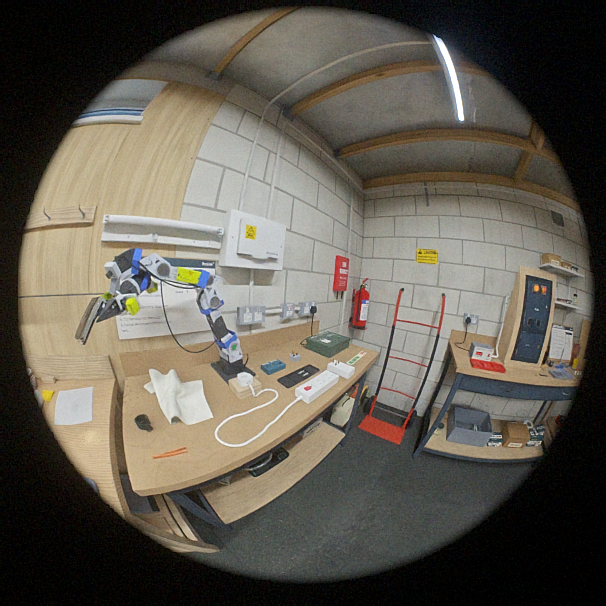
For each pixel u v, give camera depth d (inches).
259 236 26.38
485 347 26.28
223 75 12.32
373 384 63.73
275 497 17.79
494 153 16.16
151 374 14.51
